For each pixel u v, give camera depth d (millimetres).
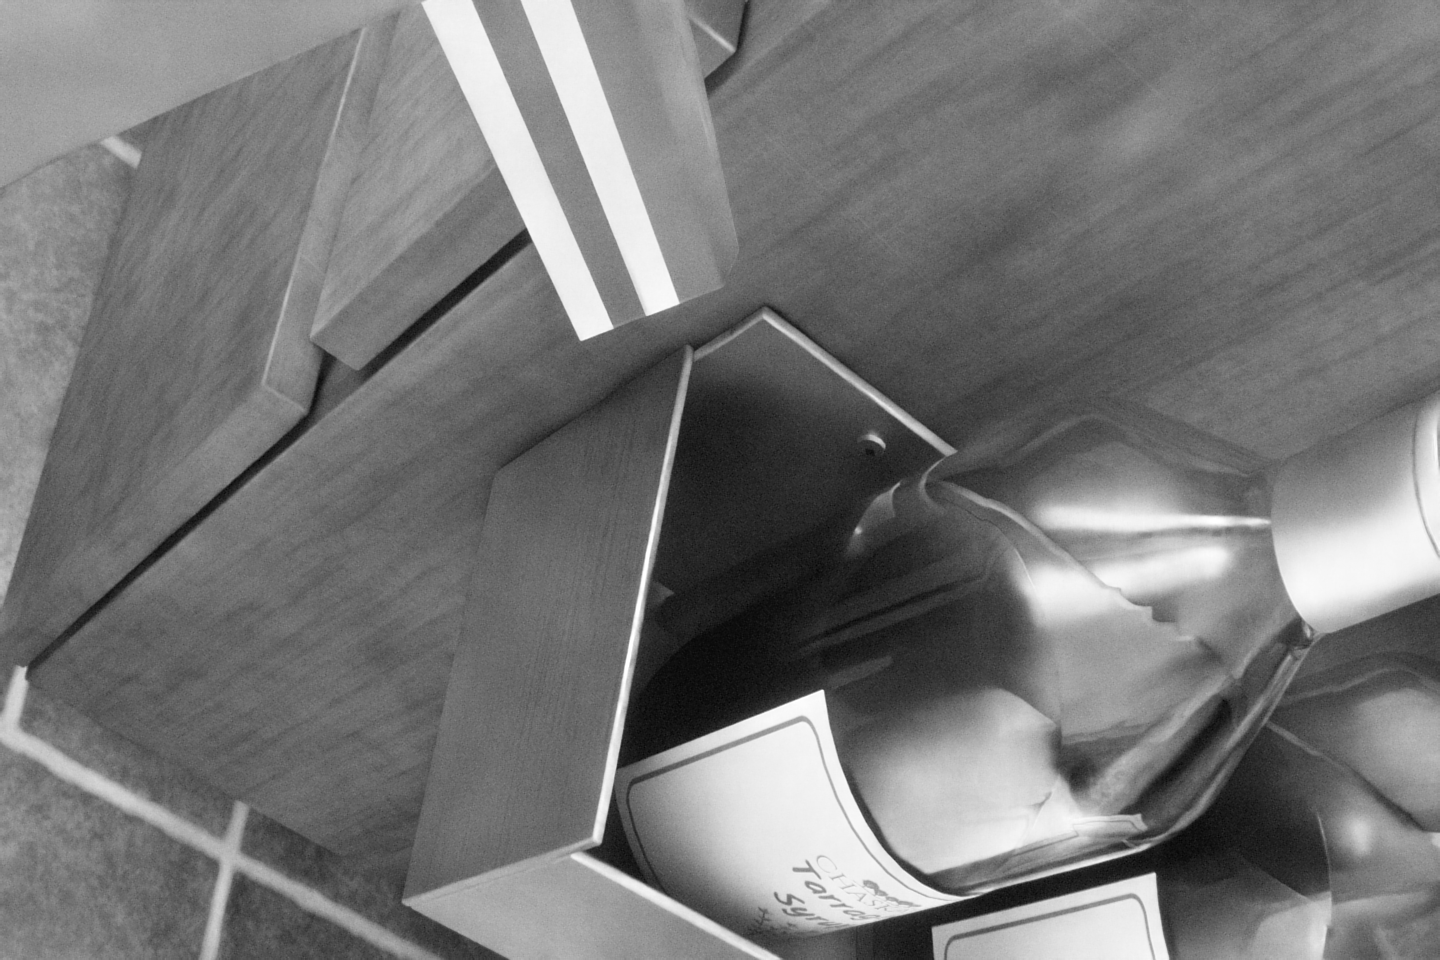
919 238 453
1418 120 379
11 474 966
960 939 582
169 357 712
